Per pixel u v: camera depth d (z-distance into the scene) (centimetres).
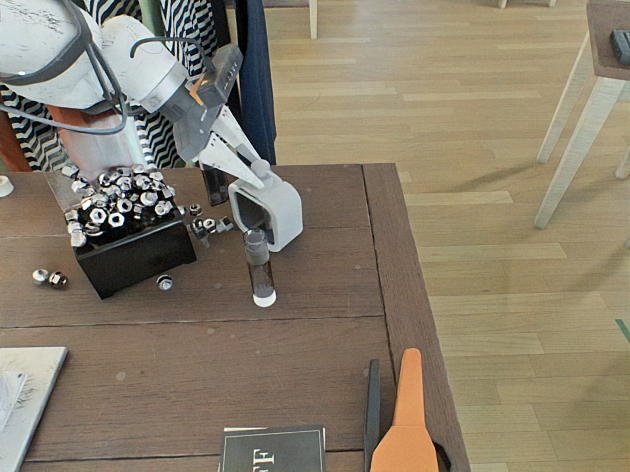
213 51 124.4
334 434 55.4
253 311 68.1
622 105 257.7
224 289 71.0
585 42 178.1
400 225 80.5
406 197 204.6
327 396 58.7
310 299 69.5
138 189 68.8
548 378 143.4
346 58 303.3
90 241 64.9
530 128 242.4
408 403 54.9
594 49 145.9
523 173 215.7
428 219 194.5
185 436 55.4
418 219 194.5
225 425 56.3
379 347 63.6
